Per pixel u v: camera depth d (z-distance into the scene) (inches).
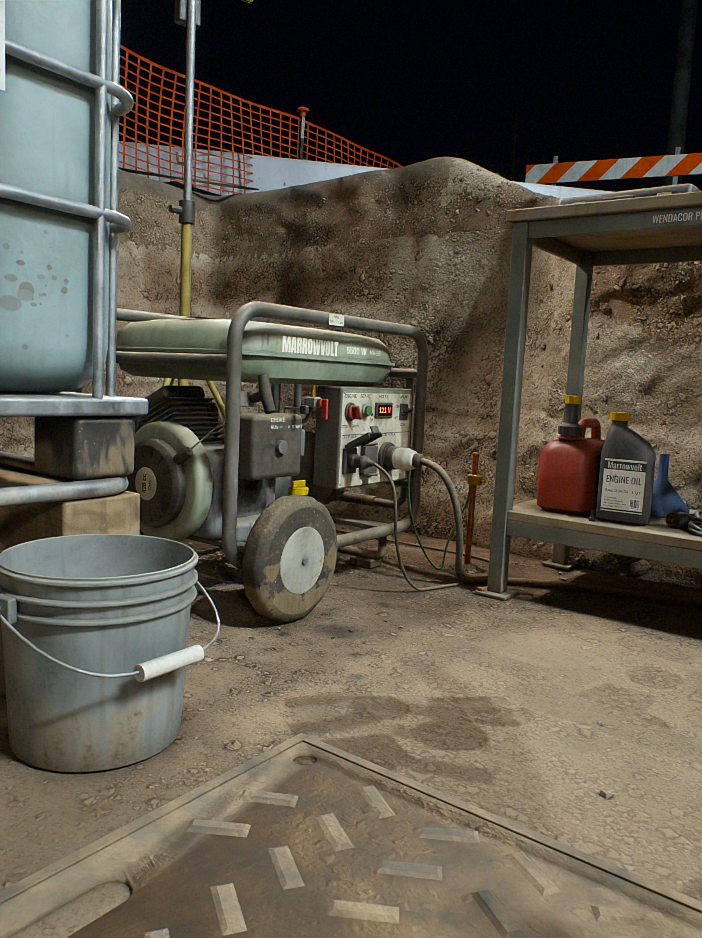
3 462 56.00
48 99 40.73
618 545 61.37
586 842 31.81
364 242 116.83
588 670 51.30
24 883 27.17
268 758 36.95
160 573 35.29
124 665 34.84
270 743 38.97
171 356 57.29
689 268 76.82
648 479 61.92
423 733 40.92
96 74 42.19
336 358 64.71
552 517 64.78
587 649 55.43
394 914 26.54
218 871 28.51
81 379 45.28
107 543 42.58
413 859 29.80
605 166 307.54
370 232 116.35
